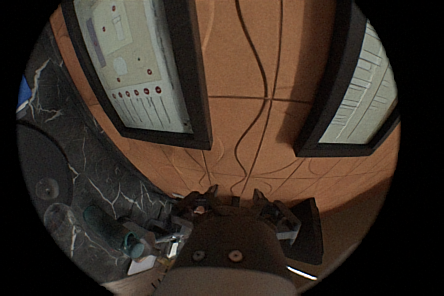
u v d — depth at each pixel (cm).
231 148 19.2
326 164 16.7
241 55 9.8
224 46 9.6
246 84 11.7
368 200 28.6
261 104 12.8
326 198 29.3
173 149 23.8
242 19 7.6
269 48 8.7
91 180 27.0
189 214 10.5
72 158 21.5
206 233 5.4
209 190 16.9
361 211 30.7
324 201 31.9
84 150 25.8
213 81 12.4
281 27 7.1
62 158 17.7
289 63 9.0
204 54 10.6
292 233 6.8
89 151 27.6
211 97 13.8
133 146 28.8
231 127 16.2
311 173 19.6
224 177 27.4
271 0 5.7
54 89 15.3
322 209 42.3
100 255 19.8
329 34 5.6
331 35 5.6
